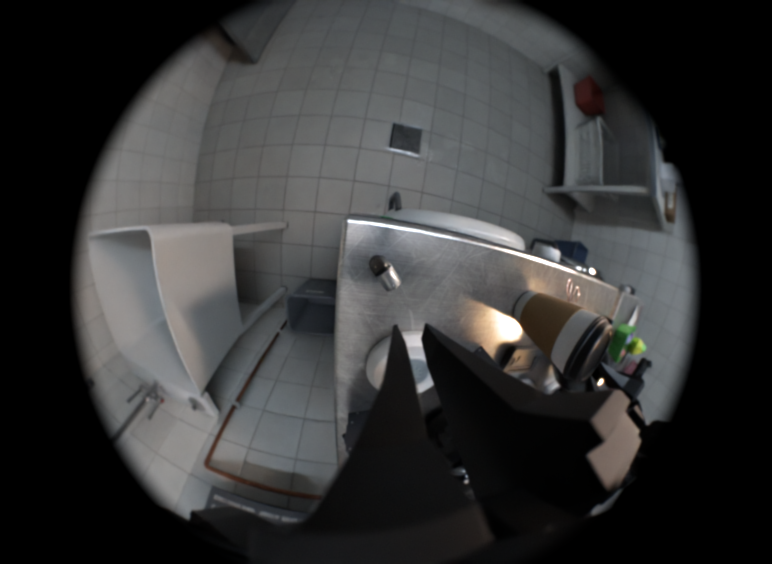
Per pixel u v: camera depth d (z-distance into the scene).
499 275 0.174
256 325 0.932
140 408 0.201
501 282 0.177
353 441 0.179
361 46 0.613
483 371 0.055
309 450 0.408
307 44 0.550
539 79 0.694
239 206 0.912
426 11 0.459
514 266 0.172
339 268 0.156
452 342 0.073
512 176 1.024
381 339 0.182
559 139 0.913
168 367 0.350
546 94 0.752
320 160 0.899
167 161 0.492
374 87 0.758
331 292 0.938
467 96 0.805
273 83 0.647
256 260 1.044
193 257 0.334
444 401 0.069
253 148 0.801
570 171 0.817
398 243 0.152
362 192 0.993
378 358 0.172
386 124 0.861
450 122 0.877
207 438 0.306
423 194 1.031
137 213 0.404
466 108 0.840
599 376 0.151
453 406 0.063
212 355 0.420
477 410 0.051
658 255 0.415
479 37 0.566
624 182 0.597
